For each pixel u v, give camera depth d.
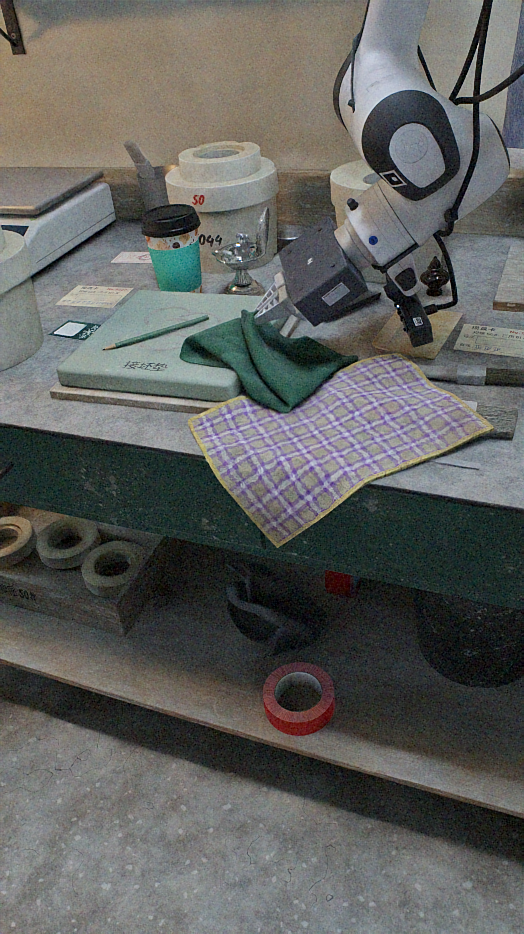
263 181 1.136
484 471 0.741
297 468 0.765
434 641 1.204
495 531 0.759
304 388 0.856
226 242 1.172
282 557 0.909
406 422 0.802
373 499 0.794
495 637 1.117
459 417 0.789
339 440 0.791
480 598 0.828
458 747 1.145
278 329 0.987
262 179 1.133
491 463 0.750
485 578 0.803
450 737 1.160
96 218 1.385
